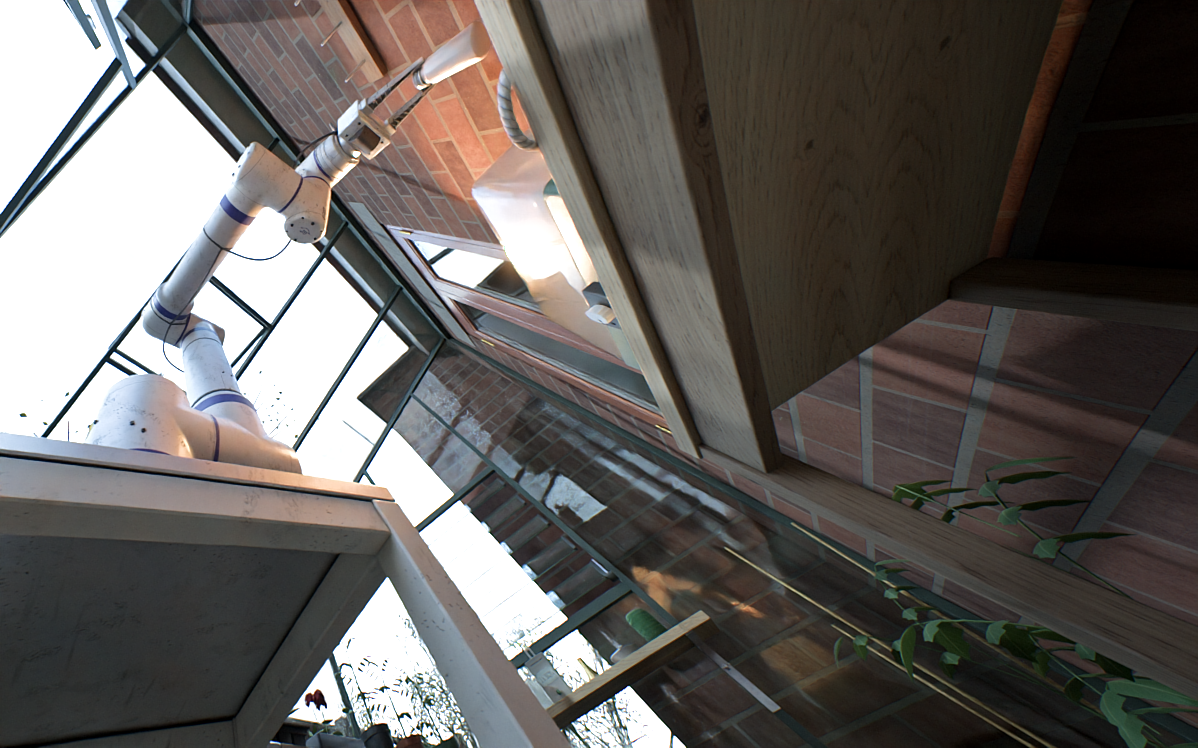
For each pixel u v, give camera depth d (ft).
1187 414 1.369
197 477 0.752
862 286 1.252
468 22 1.922
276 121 5.178
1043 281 1.228
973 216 1.208
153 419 1.380
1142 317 1.151
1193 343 1.236
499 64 1.981
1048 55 0.996
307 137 4.791
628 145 0.734
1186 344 1.244
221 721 1.201
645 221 0.844
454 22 1.979
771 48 0.814
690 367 1.145
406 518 0.889
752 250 1.072
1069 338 1.379
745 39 0.791
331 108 3.703
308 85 3.680
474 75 2.149
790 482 1.287
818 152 0.968
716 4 0.746
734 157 0.917
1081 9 0.935
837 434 2.395
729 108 0.855
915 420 1.977
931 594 3.065
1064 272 1.217
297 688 1.033
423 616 0.709
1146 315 1.144
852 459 2.482
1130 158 1.045
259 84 4.583
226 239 2.570
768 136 0.912
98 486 0.636
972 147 1.075
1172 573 1.822
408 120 2.933
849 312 1.302
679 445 1.563
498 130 2.342
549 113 0.770
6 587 0.757
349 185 5.045
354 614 0.937
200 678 1.079
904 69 0.913
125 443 1.230
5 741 0.978
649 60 0.604
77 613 0.840
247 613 0.998
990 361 1.570
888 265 1.231
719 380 1.100
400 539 0.809
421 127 2.882
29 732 0.988
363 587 0.893
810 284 1.193
